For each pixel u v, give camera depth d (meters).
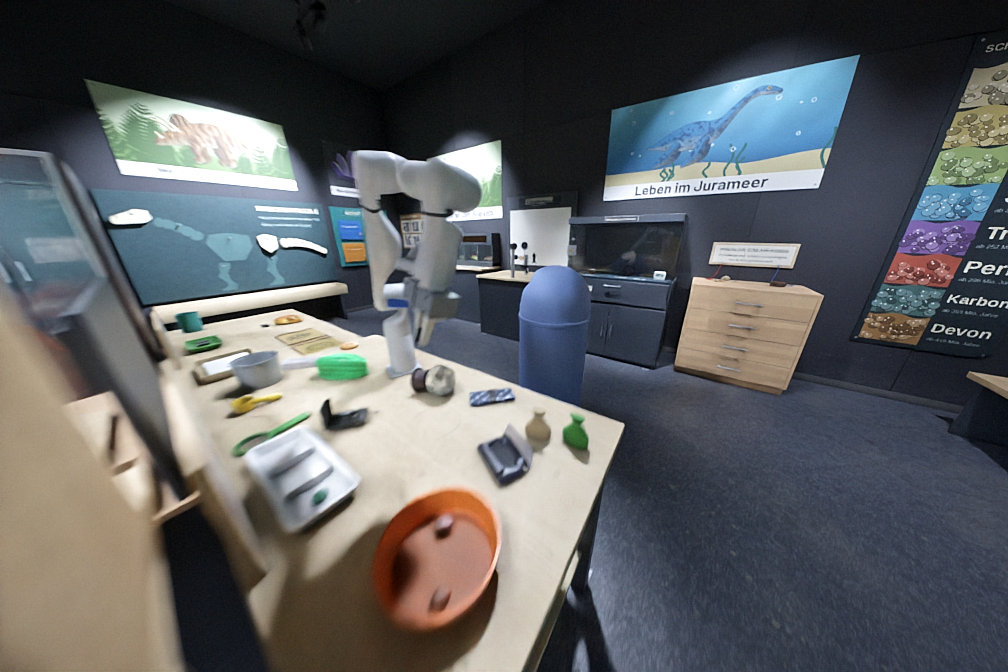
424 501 0.469
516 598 0.369
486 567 0.405
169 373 0.529
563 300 1.457
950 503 1.214
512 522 0.471
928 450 1.535
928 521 1.138
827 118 1.824
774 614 0.864
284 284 3.672
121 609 0.191
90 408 0.826
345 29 2.901
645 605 0.896
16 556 0.130
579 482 0.549
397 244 0.751
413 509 0.457
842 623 0.835
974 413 1.578
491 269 3.706
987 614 0.833
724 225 2.337
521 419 0.742
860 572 0.967
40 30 1.942
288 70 3.258
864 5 1.593
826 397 2.081
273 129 3.261
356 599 0.366
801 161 1.958
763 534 1.109
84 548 0.185
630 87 2.420
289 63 3.250
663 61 2.236
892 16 1.548
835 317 2.103
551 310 1.475
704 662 0.766
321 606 0.358
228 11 2.581
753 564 1.005
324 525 0.463
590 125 2.700
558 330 1.511
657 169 2.488
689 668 0.755
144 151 2.507
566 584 0.783
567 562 0.412
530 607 0.360
